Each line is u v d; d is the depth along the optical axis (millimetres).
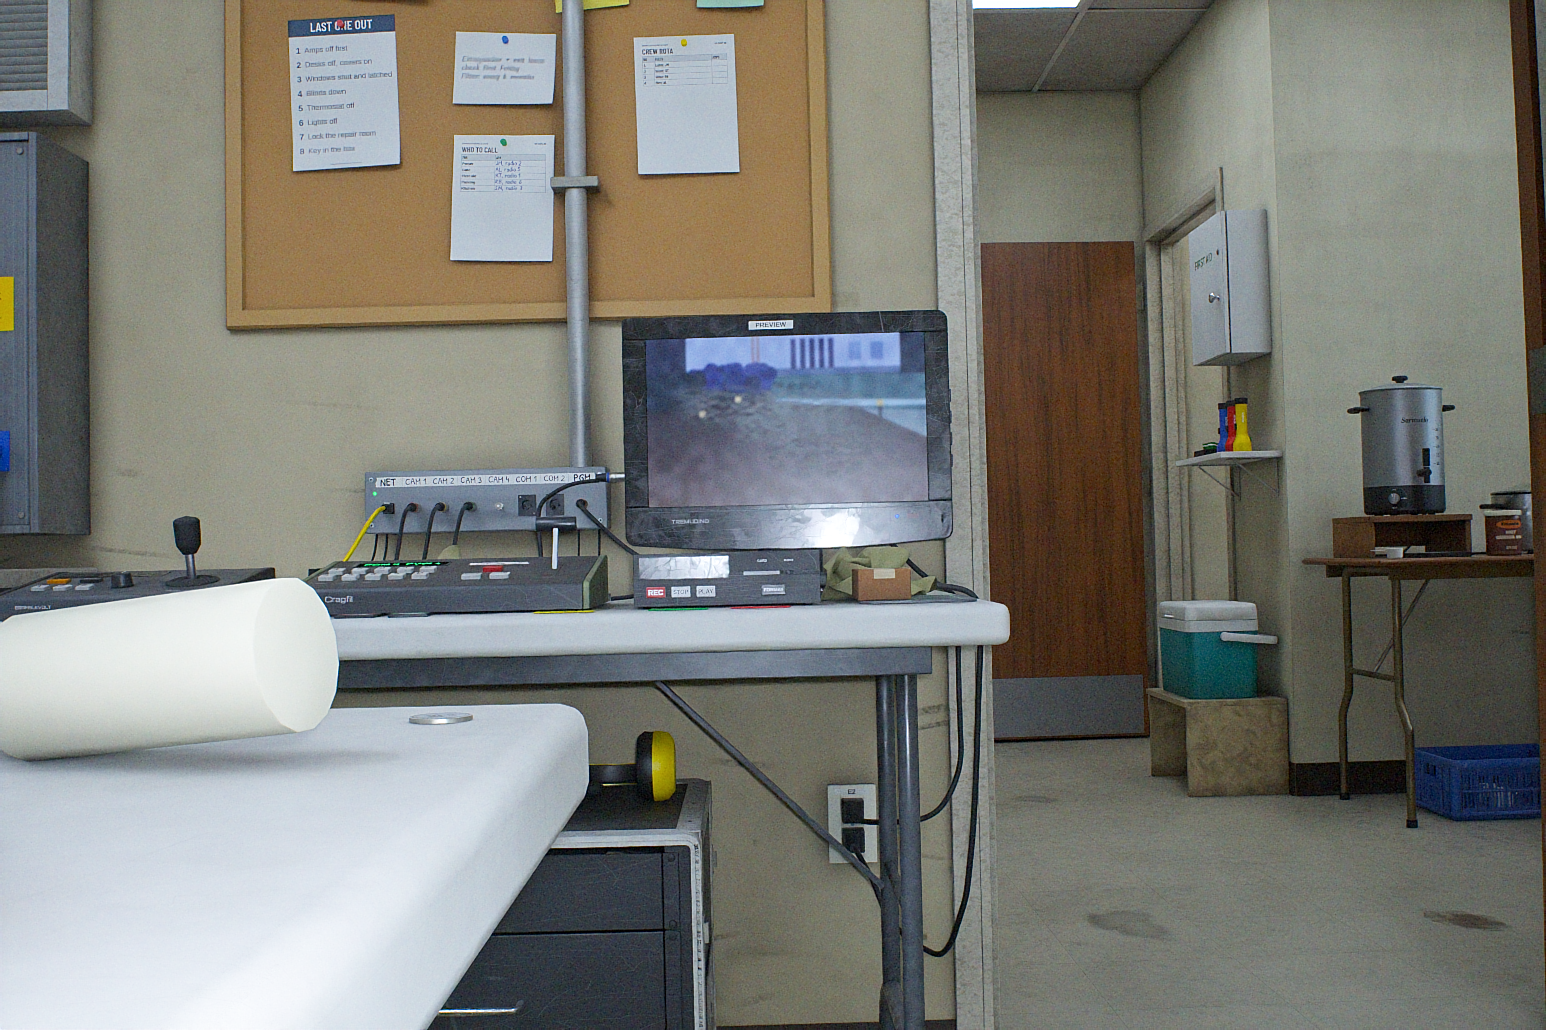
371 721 587
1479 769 4211
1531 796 4493
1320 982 2716
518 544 2251
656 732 1924
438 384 2255
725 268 2256
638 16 2264
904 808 1776
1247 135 5013
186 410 2248
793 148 2263
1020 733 6187
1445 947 2918
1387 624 4723
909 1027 1770
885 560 1907
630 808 1883
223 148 2259
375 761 470
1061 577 6215
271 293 2244
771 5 2268
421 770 448
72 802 398
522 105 2258
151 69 2260
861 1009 2241
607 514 2197
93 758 489
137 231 2254
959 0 2272
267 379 2251
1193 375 6346
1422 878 3517
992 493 6210
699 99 2262
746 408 2098
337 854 321
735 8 2267
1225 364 5156
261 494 2246
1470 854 3763
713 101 2262
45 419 2100
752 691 2251
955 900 2236
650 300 2248
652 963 1705
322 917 270
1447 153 4767
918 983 1770
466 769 448
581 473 2195
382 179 2251
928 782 2252
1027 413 6226
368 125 2252
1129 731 6211
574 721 616
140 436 2245
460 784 420
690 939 1711
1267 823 4266
